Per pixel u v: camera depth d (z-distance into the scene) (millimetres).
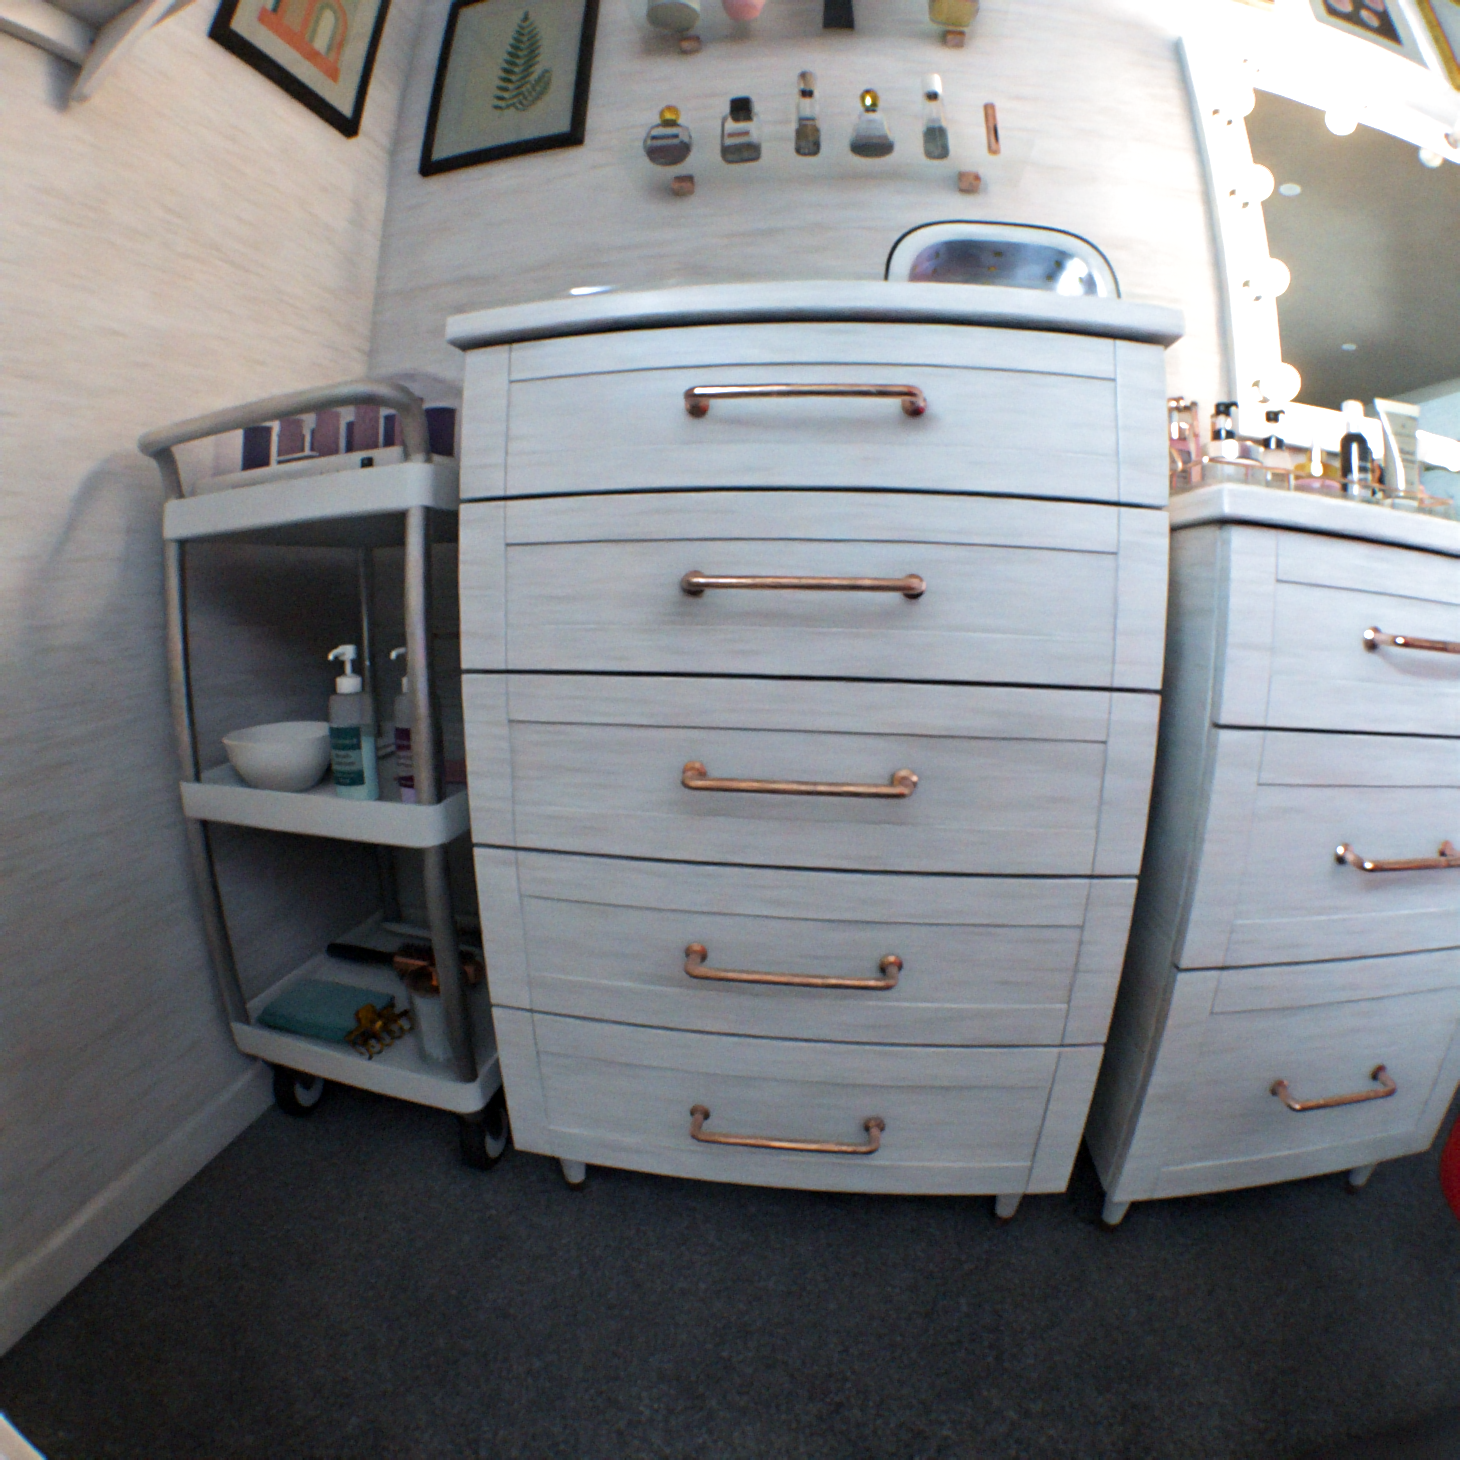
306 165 758
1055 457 508
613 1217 715
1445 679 470
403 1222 664
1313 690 489
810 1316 584
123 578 621
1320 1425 338
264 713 873
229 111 585
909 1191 634
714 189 905
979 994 592
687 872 602
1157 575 513
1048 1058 591
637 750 593
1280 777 505
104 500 579
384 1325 521
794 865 589
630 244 935
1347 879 512
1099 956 570
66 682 555
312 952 965
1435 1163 608
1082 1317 546
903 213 880
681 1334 560
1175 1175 576
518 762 609
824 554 547
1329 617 480
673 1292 613
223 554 774
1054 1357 504
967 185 843
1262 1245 581
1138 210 828
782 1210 735
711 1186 773
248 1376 415
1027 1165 614
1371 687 480
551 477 560
